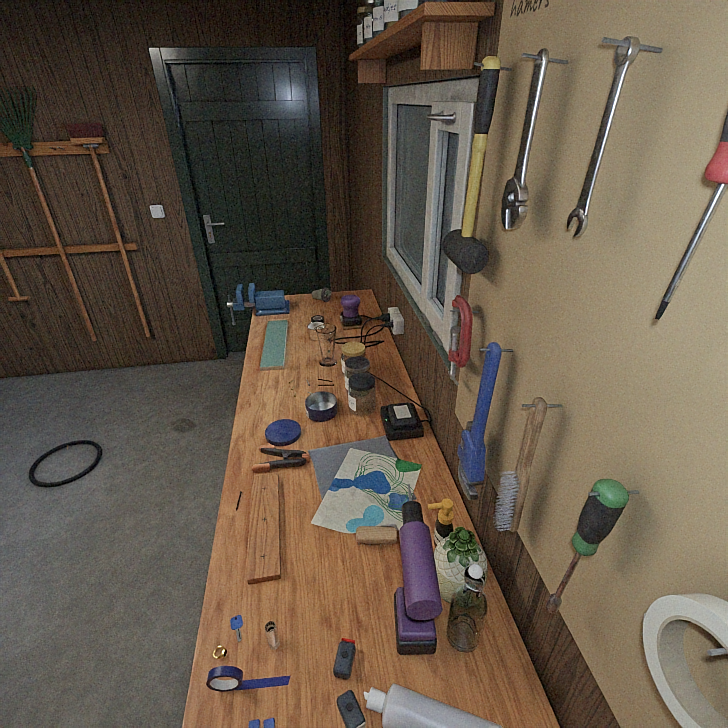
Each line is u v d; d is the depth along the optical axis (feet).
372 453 4.133
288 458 4.098
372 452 4.147
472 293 2.893
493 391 2.697
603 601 1.784
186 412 9.401
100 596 5.936
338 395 4.951
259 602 2.931
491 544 3.122
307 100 8.623
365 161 7.147
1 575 6.221
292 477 3.892
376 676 2.547
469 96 2.954
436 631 2.756
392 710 2.246
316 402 4.813
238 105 8.610
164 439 8.663
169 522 6.960
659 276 1.353
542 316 2.052
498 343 2.561
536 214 2.023
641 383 1.468
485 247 2.429
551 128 1.845
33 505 7.293
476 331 2.884
